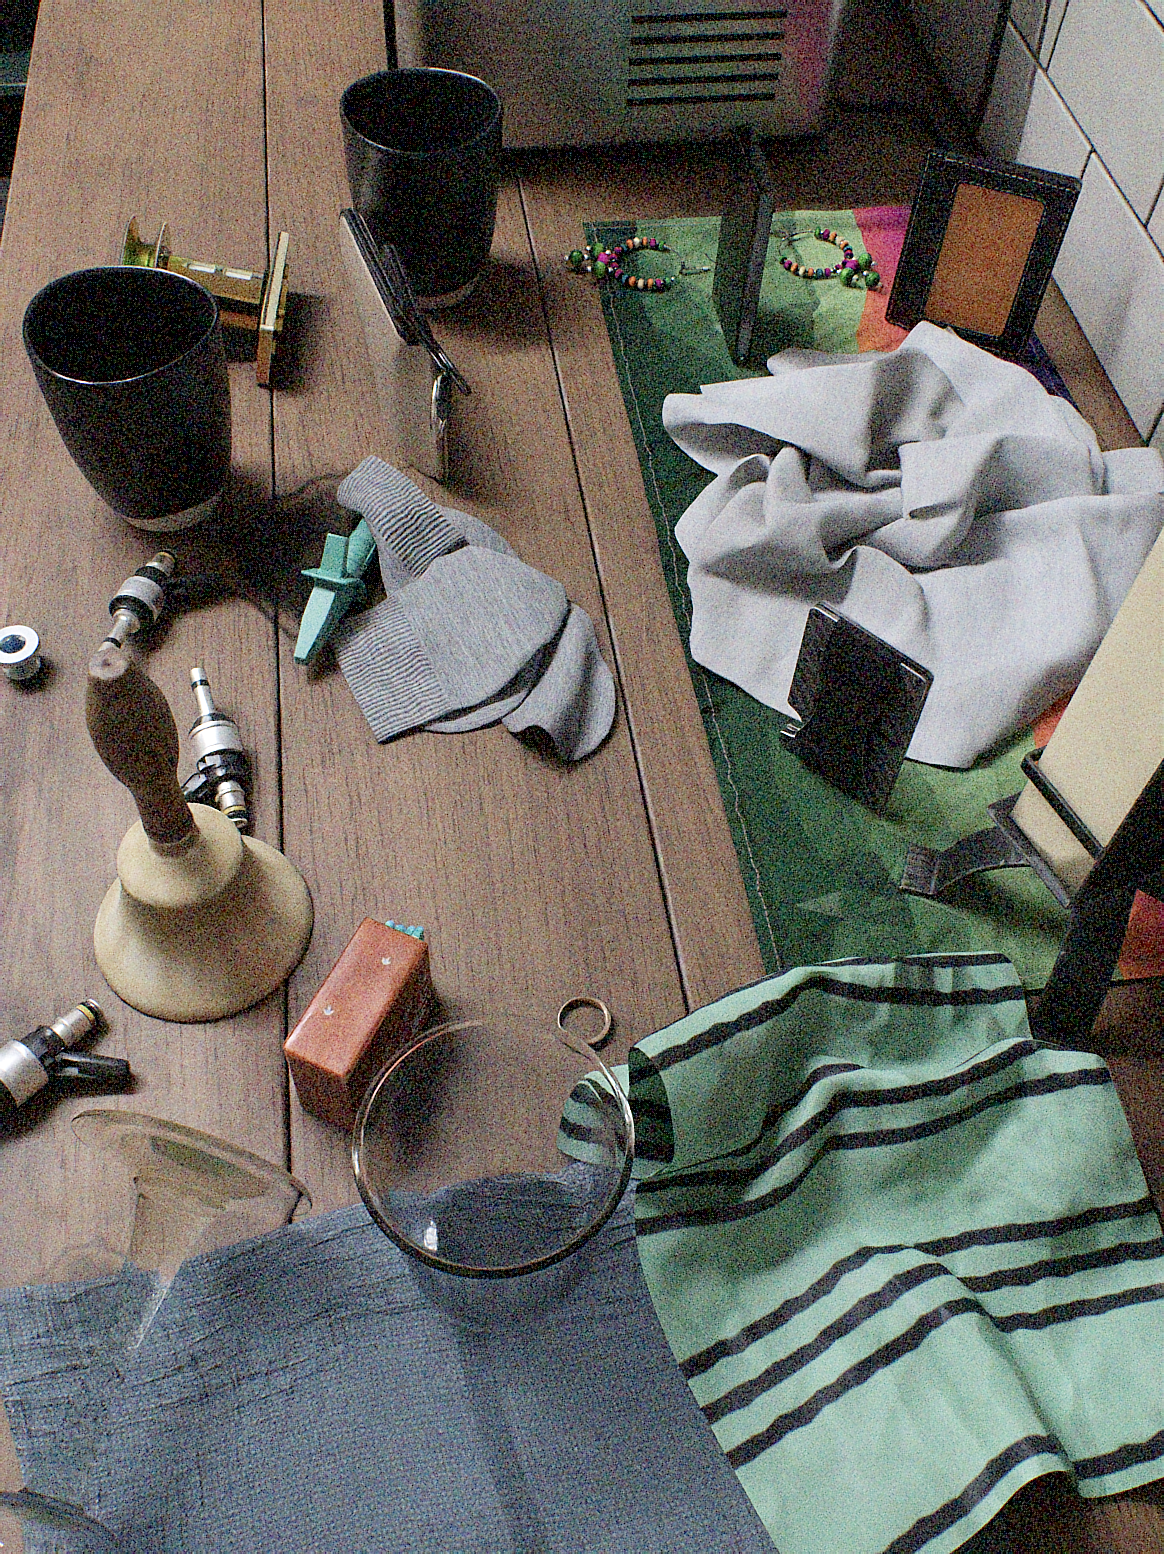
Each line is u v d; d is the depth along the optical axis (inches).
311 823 22.72
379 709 23.98
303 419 28.39
